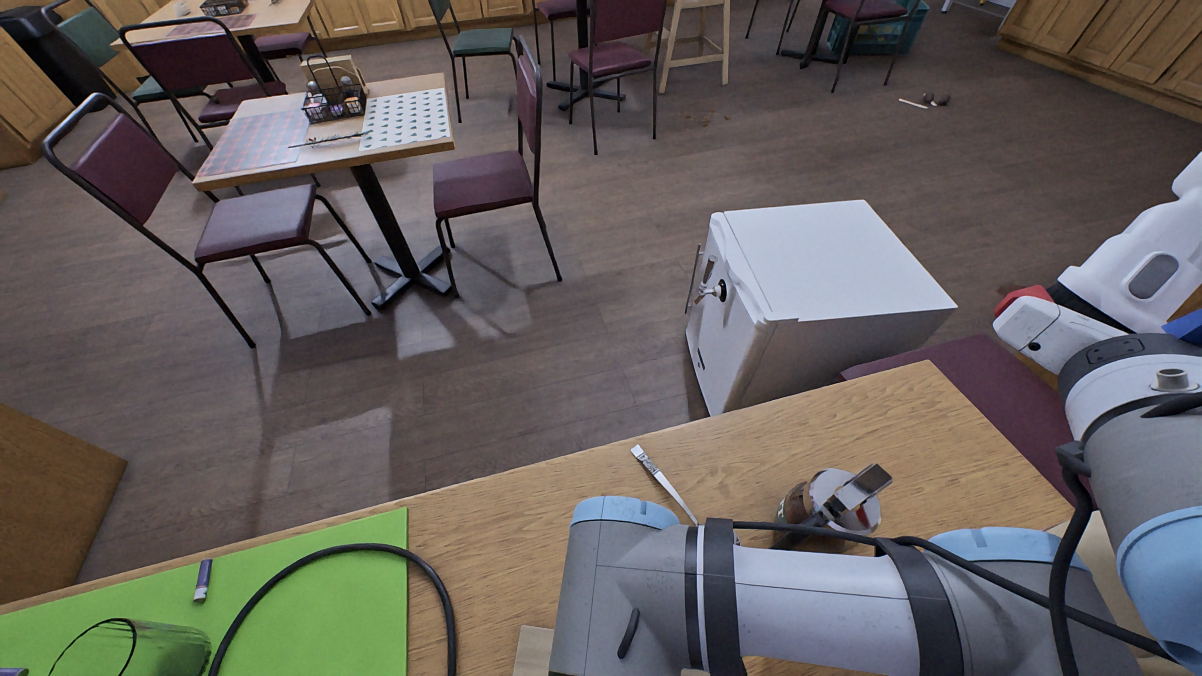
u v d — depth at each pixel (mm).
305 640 446
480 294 1958
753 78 3368
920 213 2189
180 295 2046
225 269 2156
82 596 482
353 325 1870
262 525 1342
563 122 3029
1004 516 495
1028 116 2781
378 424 1552
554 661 279
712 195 2375
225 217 1635
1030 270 1897
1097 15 2891
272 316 1928
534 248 2151
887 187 2348
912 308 1044
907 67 3368
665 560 286
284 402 1631
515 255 2123
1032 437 800
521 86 1571
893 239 1210
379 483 1411
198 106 3516
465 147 2859
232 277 2114
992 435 558
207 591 479
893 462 541
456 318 1869
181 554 1298
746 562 285
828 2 3060
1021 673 217
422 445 1491
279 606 466
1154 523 141
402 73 3783
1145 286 294
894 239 1210
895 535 488
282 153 1317
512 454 1455
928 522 495
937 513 501
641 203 2357
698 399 1558
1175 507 140
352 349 1783
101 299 2054
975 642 225
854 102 3022
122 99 3691
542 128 2985
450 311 1898
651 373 1639
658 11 2270
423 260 2068
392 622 452
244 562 497
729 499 522
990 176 2370
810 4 4528
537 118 1412
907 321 1069
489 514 523
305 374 1712
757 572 278
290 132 1408
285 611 463
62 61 3275
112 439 1562
